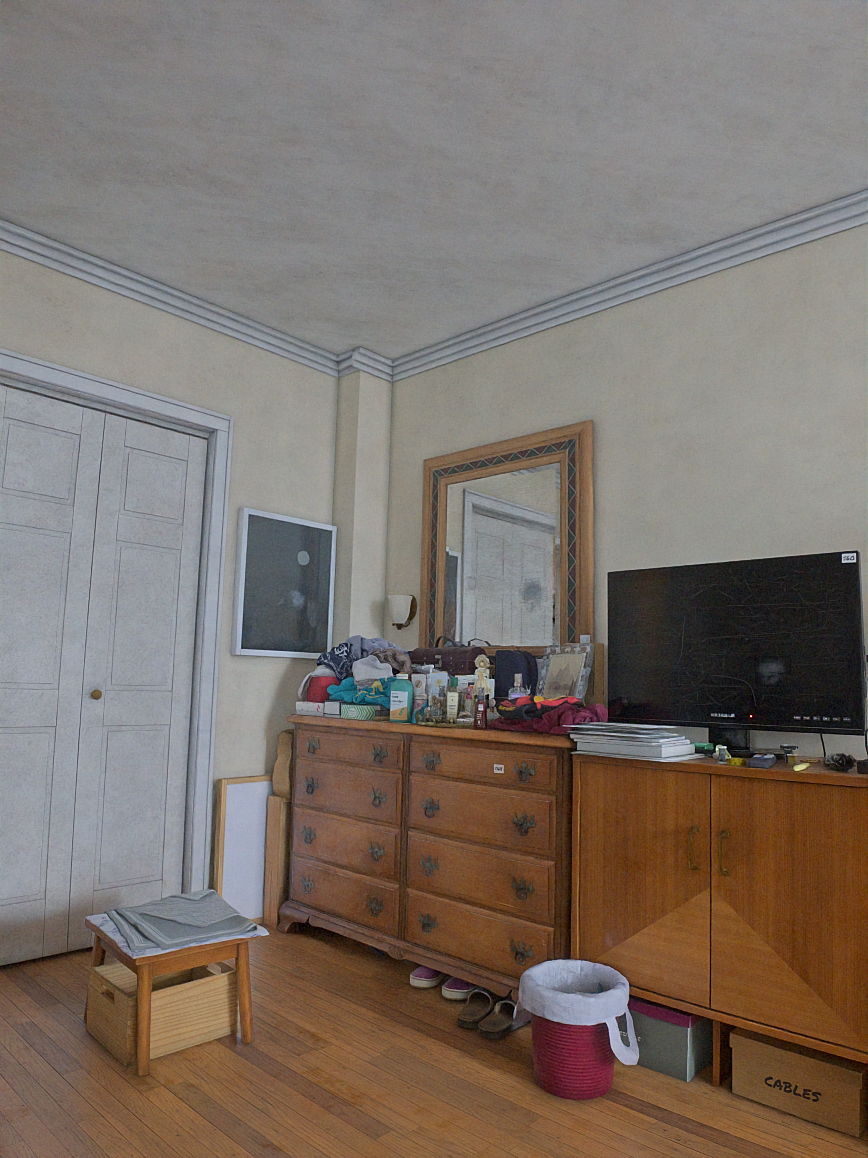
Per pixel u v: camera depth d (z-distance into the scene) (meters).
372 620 3.544
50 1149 1.513
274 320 3.282
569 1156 1.565
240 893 3.033
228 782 3.026
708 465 2.586
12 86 1.922
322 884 2.885
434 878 2.511
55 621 2.683
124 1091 1.762
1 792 2.507
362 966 2.647
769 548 2.414
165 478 3.039
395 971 2.609
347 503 3.545
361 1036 2.111
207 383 3.160
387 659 3.100
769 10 1.647
